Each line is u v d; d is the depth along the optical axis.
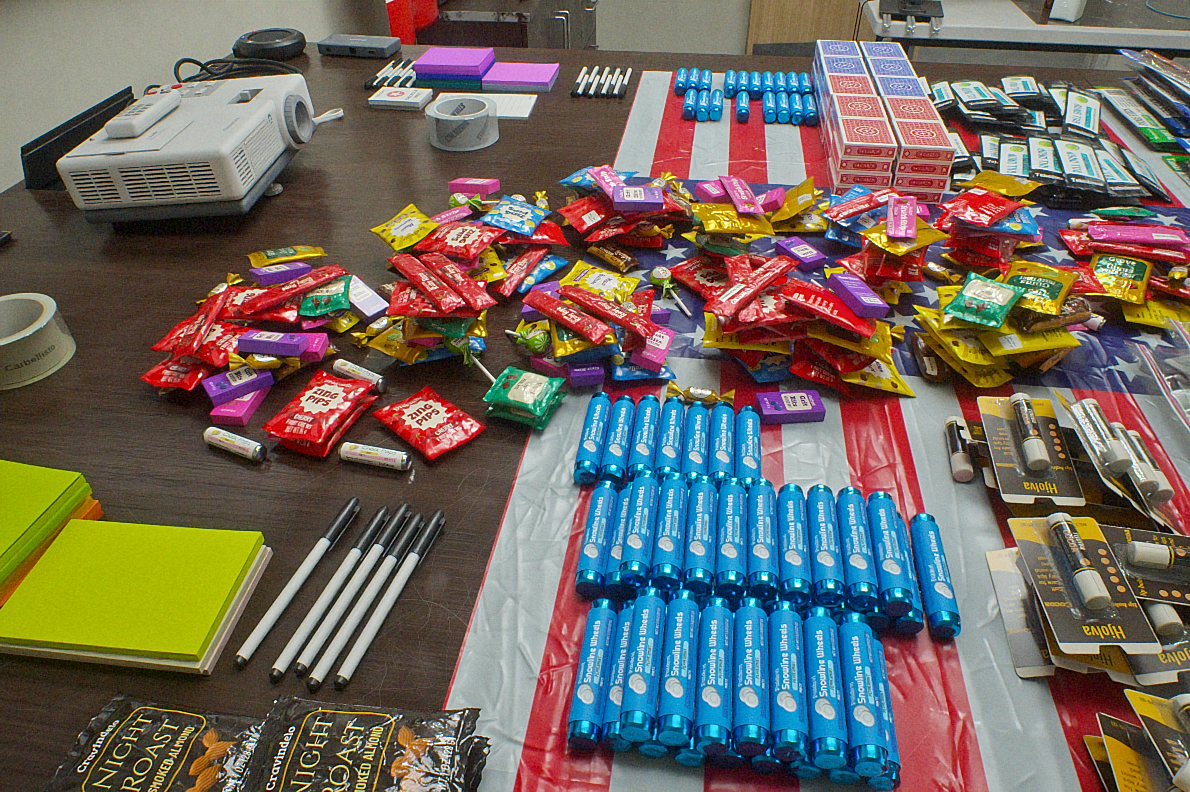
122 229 1.007
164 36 1.461
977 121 1.199
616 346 0.730
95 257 0.951
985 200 0.871
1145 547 0.501
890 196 0.855
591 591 0.553
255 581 0.569
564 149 1.187
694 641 0.491
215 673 0.516
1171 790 0.404
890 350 0.705
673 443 0.653
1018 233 0.851
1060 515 0.525
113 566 0.559
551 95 1.374
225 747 0.460
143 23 1.404
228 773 0.450
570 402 0.726
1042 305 0.693
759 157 1.154
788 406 0.699
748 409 0.686
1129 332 0.802
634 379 0.734
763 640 0.489
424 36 2.549
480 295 0.714
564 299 0.863
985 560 0.580
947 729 0.480
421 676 0.514
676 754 0.456
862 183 1.027
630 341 0.733
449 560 0.587
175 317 0.846
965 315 0.699
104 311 0.857
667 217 0.959
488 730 0.484
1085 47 2.380
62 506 0.587
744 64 1.497
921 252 0.799
